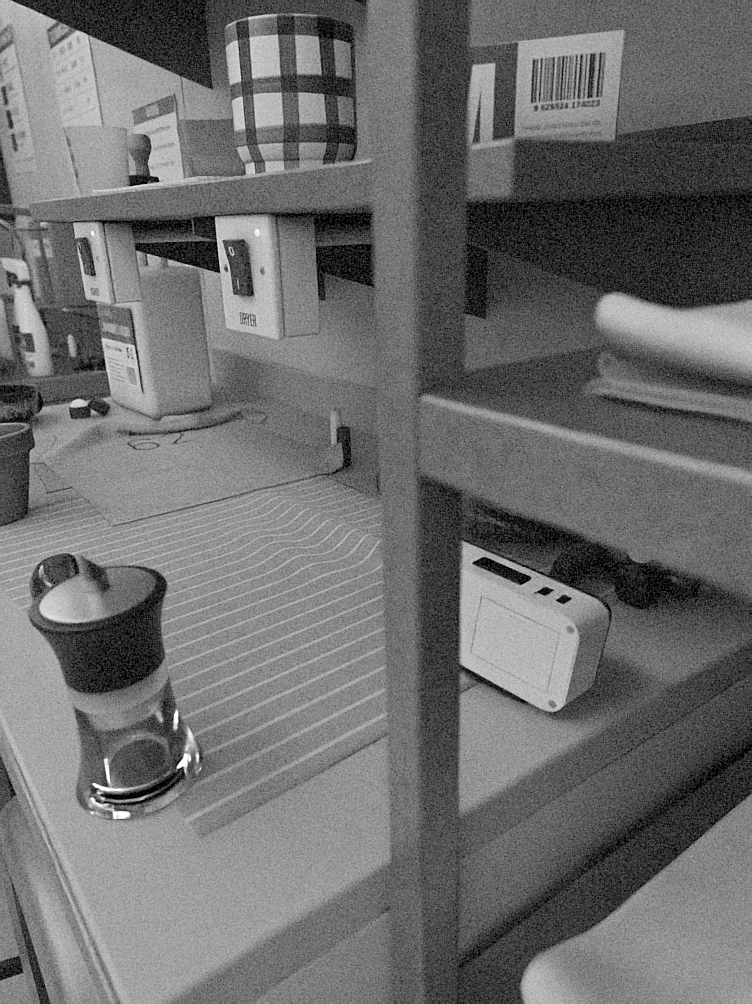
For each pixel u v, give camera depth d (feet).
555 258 1.580
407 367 0.880
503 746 1.537
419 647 1.005
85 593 1.317
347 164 1.428
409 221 0.820
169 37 4.186
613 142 1.228
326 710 1.661
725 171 1.418
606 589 2.153
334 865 1.270
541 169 1.148
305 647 1.910
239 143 1.908
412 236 0.823
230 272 1.942
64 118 6.538
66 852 1.319
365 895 1.265
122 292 2.796
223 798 1.418
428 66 0.773
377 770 1.482
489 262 2.967
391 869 1.215
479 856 1.436
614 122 1.534
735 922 1.402
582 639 1.526
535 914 1.516
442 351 0.886
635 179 1.278
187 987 1.087
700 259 1.878
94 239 2.737
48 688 1.785
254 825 1.359
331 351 4.034
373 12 0.792
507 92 1.567
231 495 2.978
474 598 1.670
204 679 1.791
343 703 1.683
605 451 0.684
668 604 2.071
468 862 1.419
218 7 4.151
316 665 1.831
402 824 1.149
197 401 4.324
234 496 2.989
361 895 1.258
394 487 0.959
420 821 1.109
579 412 0.776
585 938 1.306
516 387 0.900
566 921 1.500
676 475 0.631
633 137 2.346
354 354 3.865
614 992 1.228
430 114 0.790
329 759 1.509
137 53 4.114
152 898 1.223
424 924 1.180
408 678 1.038
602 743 1.597
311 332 1.881
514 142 1.106
